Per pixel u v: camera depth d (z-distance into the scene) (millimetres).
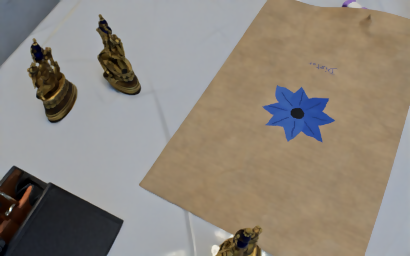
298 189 405
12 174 279
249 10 575
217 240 378
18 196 278
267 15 564
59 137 453
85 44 540
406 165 420
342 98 473
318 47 525
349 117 456
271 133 446
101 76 506
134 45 538
